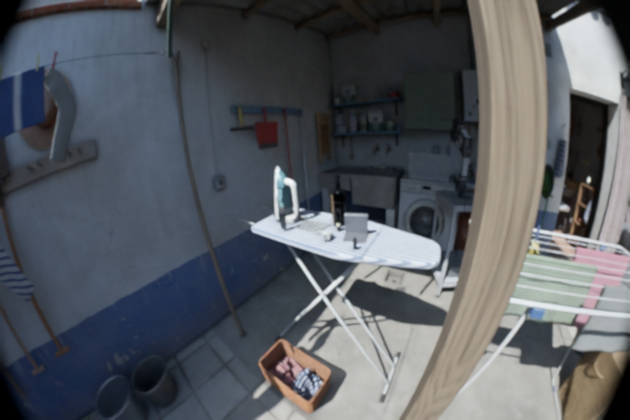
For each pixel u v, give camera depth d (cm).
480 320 23.6
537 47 9.9
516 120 15.0
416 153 208.4
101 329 70.3
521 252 17.9
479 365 83.9
